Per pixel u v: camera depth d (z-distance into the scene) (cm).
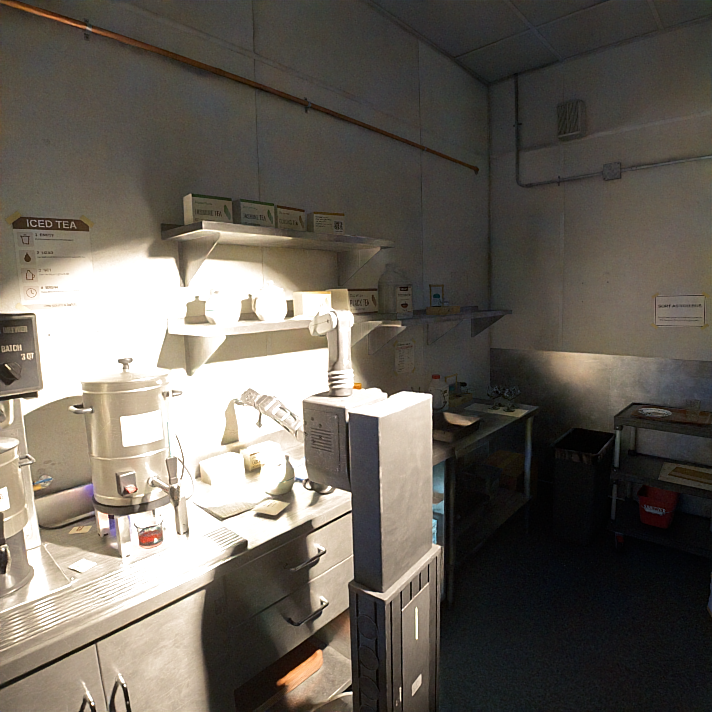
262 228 160.1
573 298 314.5
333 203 226.1
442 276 304.0
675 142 263.3
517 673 184.1
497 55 294.5
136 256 157.2
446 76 295.0
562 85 302.1
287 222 182.0
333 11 217.8
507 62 304.0
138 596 103.3
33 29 128.4
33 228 133.3
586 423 317.0
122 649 101.7
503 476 313.1
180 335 171.2
